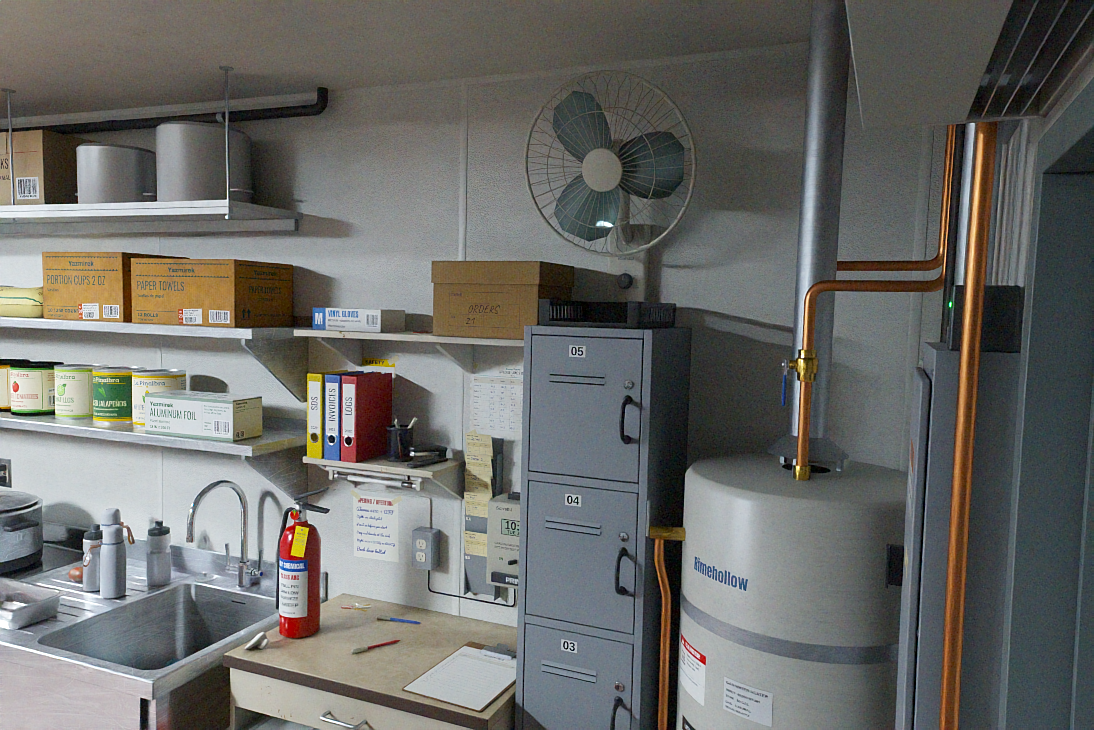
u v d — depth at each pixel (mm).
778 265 1993
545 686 1896
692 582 1665
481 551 2323
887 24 656
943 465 1050
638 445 1769
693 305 2083
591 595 1835
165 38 2050
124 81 2473
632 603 1797
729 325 2050
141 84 2500
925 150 1849
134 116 2821
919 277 1869
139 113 2811
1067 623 911
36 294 2716
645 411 1757
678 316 2101
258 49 2108
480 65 2182
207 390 2769
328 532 2600
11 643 2224
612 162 1873
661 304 1915
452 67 2207
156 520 2901
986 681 1047
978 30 668
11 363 2830
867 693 1489
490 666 2081
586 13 1781
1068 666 914
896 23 654
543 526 1873
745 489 1545
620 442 1785
